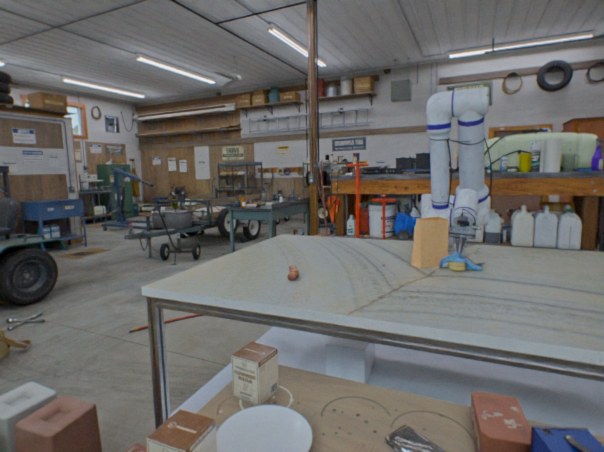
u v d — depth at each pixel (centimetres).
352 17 576.9
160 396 154.0
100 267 532.6
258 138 1024.7
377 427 80.5
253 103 982.7
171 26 597.1
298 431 78.1
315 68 519.4
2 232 384.9
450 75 804.6
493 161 346.8
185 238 755.3
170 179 1184.4
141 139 1217.6
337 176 394.1
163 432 64.4
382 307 121.3
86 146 1063.5
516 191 327.6
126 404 212.4
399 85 802.3
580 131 650.4
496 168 349.4
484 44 718.7
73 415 141.9
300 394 92.9
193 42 672.4
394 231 385.3
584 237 313.6
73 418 140.2
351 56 777.1
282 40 673.2
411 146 857.5
